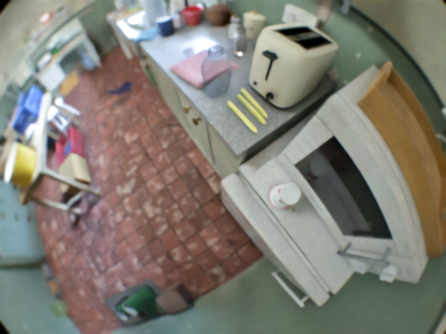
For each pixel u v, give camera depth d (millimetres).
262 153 430
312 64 250
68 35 969
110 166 1277
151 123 1416
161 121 1423
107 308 826
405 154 122
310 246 357
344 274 323
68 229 1046
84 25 1075
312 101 427
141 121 1427
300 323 303
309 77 293
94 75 1728
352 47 301
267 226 378
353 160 187
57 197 1136
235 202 400
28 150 441
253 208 391
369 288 229
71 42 1009
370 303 180
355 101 169
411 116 173
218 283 1025
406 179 132
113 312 804
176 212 1184
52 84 1182
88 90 1617
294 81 296
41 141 570
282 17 426
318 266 338
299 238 364
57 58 982
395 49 164
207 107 403
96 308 798
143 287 936
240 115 385
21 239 536
